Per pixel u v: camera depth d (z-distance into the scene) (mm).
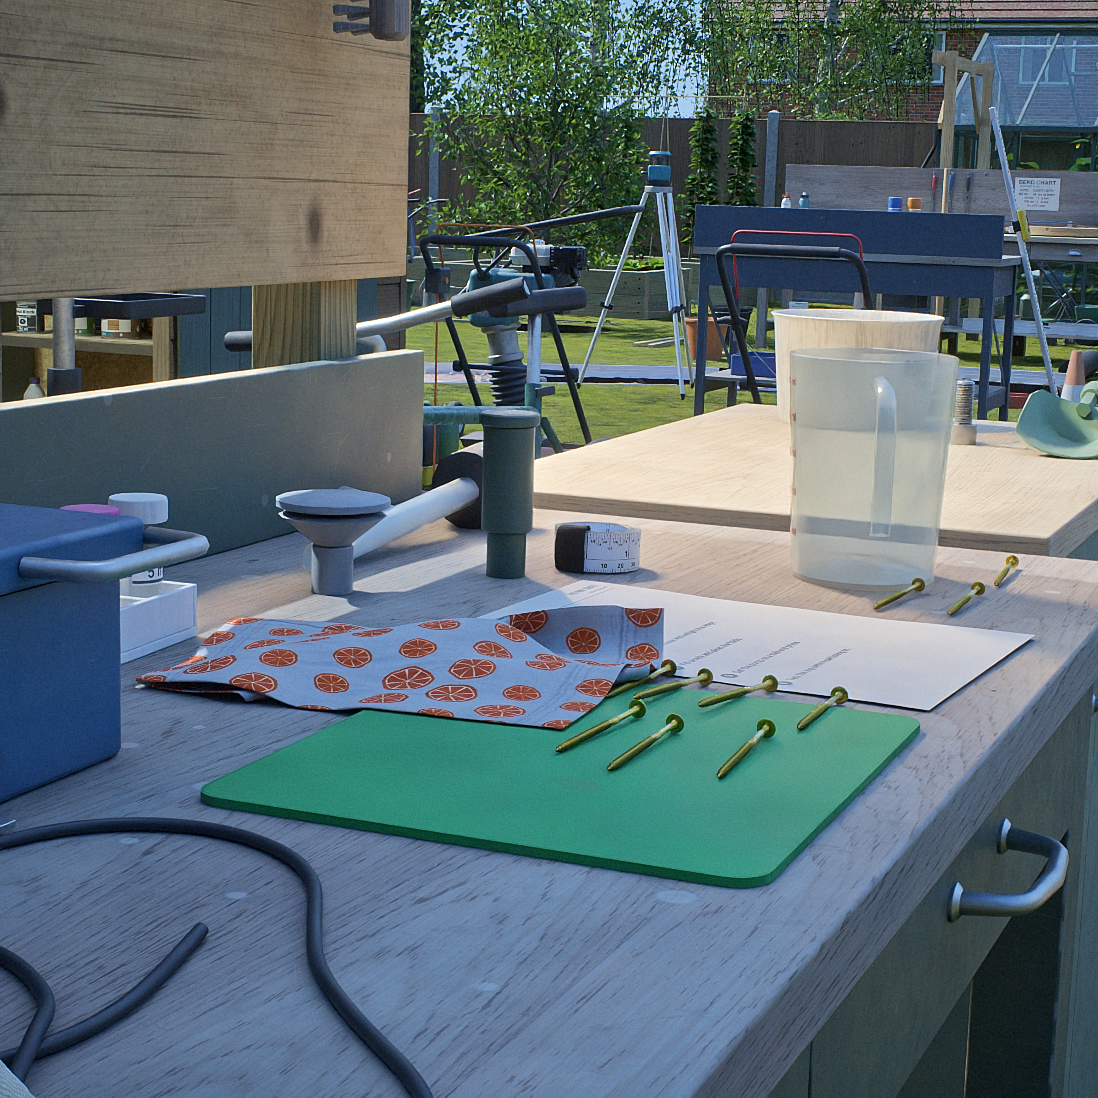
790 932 752
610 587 1367
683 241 20621
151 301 3433
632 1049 646
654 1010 677
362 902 770
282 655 1085
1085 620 1319
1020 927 1504
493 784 909
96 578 850
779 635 1243
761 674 1143
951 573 1468
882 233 10038
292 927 742
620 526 1462
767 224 10250
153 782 912
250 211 1471
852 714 1049
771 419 2404
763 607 1324
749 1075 674
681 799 895
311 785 900
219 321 6486
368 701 1040
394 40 1514
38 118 1244
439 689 1061
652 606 1315
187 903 763
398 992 686
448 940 734
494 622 1140
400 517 1477
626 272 17947
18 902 759
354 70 1588
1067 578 1462
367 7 1502
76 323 7839
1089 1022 2222
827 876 814
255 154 1470
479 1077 623
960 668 1167
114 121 1314
